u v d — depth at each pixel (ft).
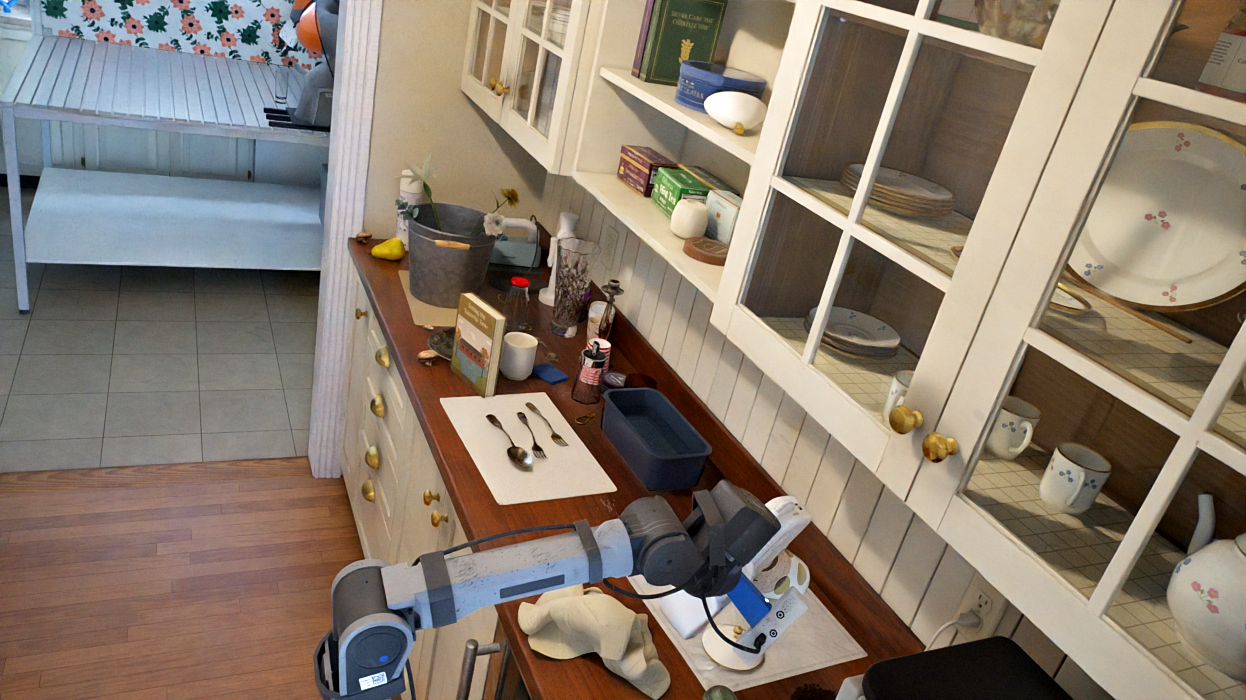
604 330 7.508
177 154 16.296
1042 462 3.918
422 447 6.781
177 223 14.008
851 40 4.193
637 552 2.784
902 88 3.486
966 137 4.474
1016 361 3.013
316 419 9.968
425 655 6.624
